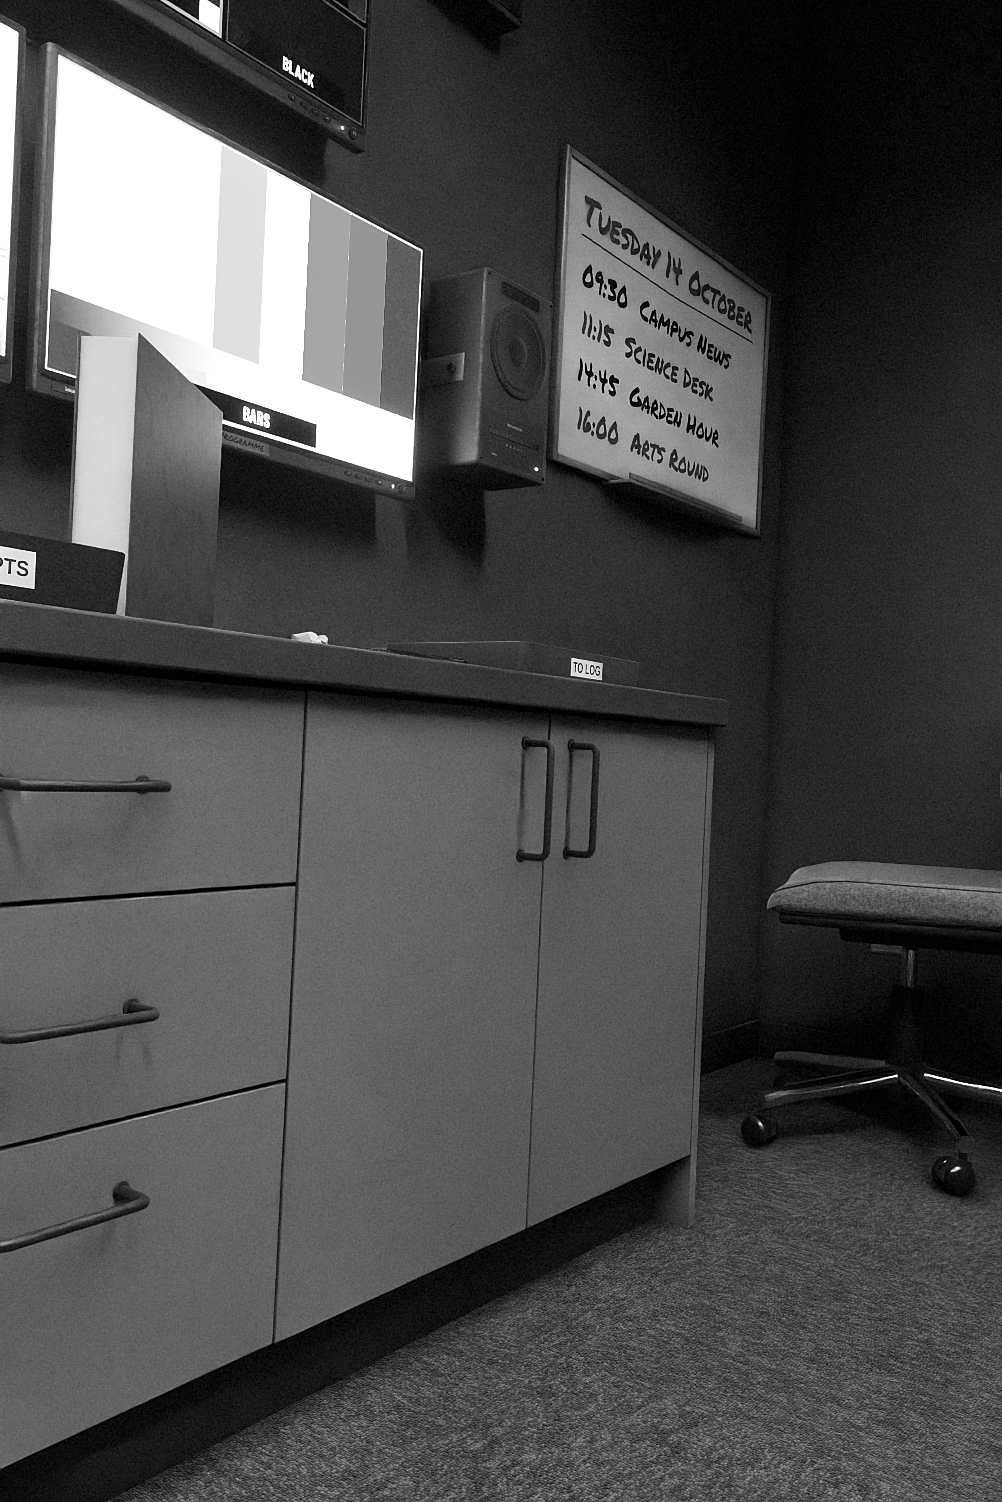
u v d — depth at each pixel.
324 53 1.624
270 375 1.567
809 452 2.859
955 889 2.045
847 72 2.842
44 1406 0.974
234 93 1.611
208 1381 1.173
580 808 1.536
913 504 2.712
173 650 1.022
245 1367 1.208
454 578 1.984
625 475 2.351
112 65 1.469
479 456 1.808
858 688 2.769
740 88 2.685
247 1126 1.127
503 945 1.420
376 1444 1.194
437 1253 1.344
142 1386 1.046
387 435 1.738
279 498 1.689
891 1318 1.523
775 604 2.895
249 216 1.534
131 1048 1.026
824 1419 1.280
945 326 2.687
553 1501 1.117
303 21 1.595
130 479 1.105
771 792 2.883
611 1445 1.211
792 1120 2.356
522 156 2.091
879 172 2.788
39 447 1.407
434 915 1.323
